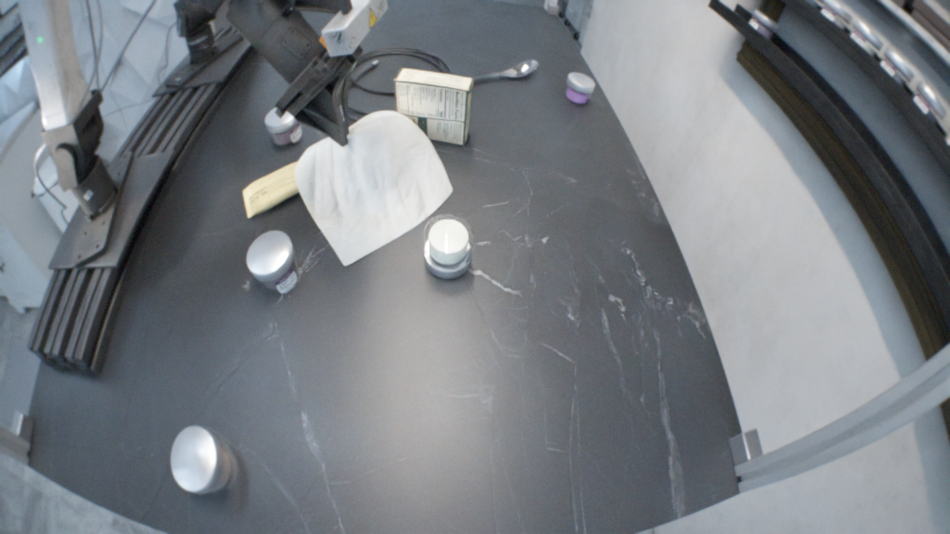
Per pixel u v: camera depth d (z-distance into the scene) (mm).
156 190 380
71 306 251
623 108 1146
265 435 285
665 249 479
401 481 288
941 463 193
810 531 421
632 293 430
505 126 572
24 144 574
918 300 266
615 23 1124
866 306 375
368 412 315
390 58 659
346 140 409
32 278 762
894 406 151
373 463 292
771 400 580
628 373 372
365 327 359
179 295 336
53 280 257
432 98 470
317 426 300
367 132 415
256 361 319
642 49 987
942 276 193
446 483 293
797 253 527
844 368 414
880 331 346
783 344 560
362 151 415
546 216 475
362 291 380
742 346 675
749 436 318
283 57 291
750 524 580
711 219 773
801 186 506
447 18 810
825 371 455
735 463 323
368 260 402
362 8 267
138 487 220
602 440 331
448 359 355
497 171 509
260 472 266
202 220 396
